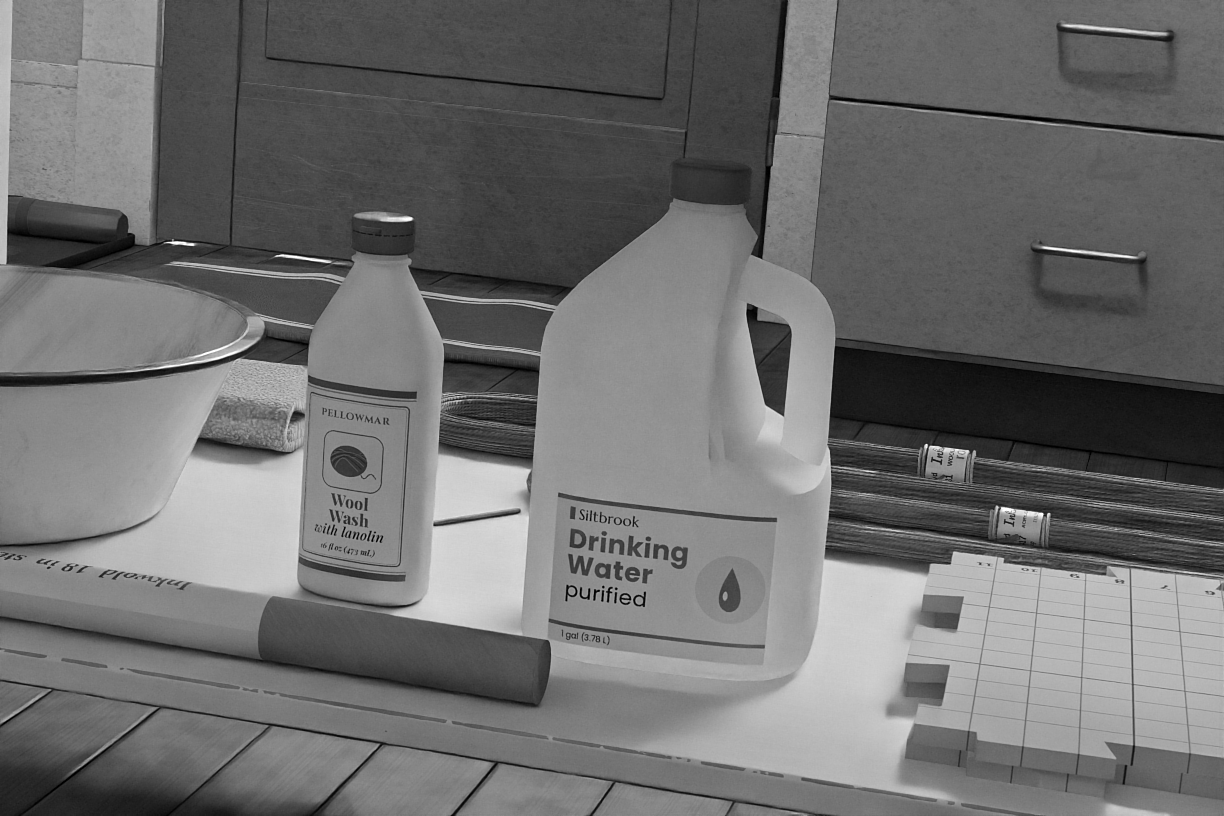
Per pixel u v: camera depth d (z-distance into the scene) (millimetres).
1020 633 1343
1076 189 2685
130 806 1634
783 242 3352
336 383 1345
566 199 3419
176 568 1406
